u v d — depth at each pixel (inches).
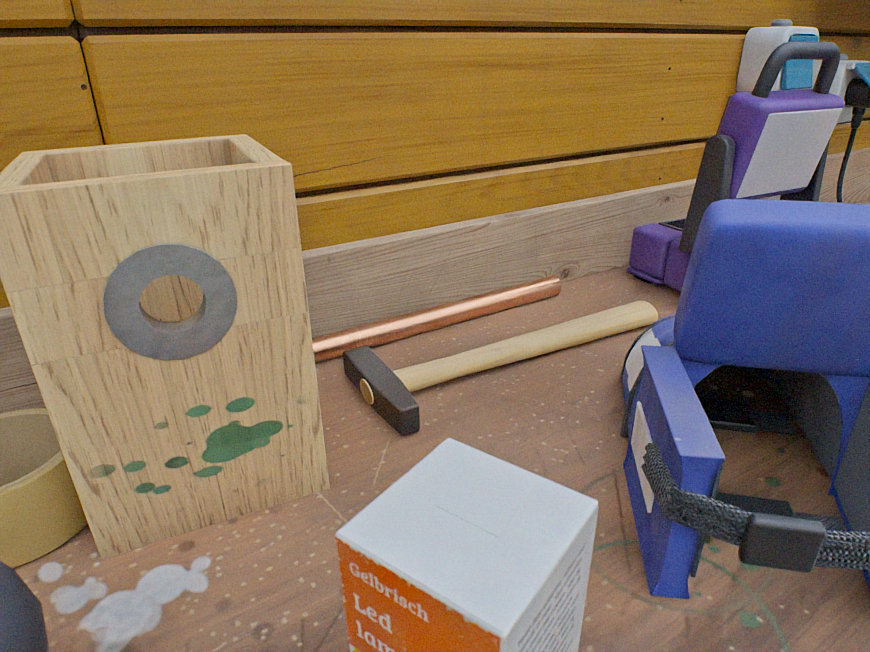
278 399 12.92
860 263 10.46
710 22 26.99
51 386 10.73
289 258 11.80
